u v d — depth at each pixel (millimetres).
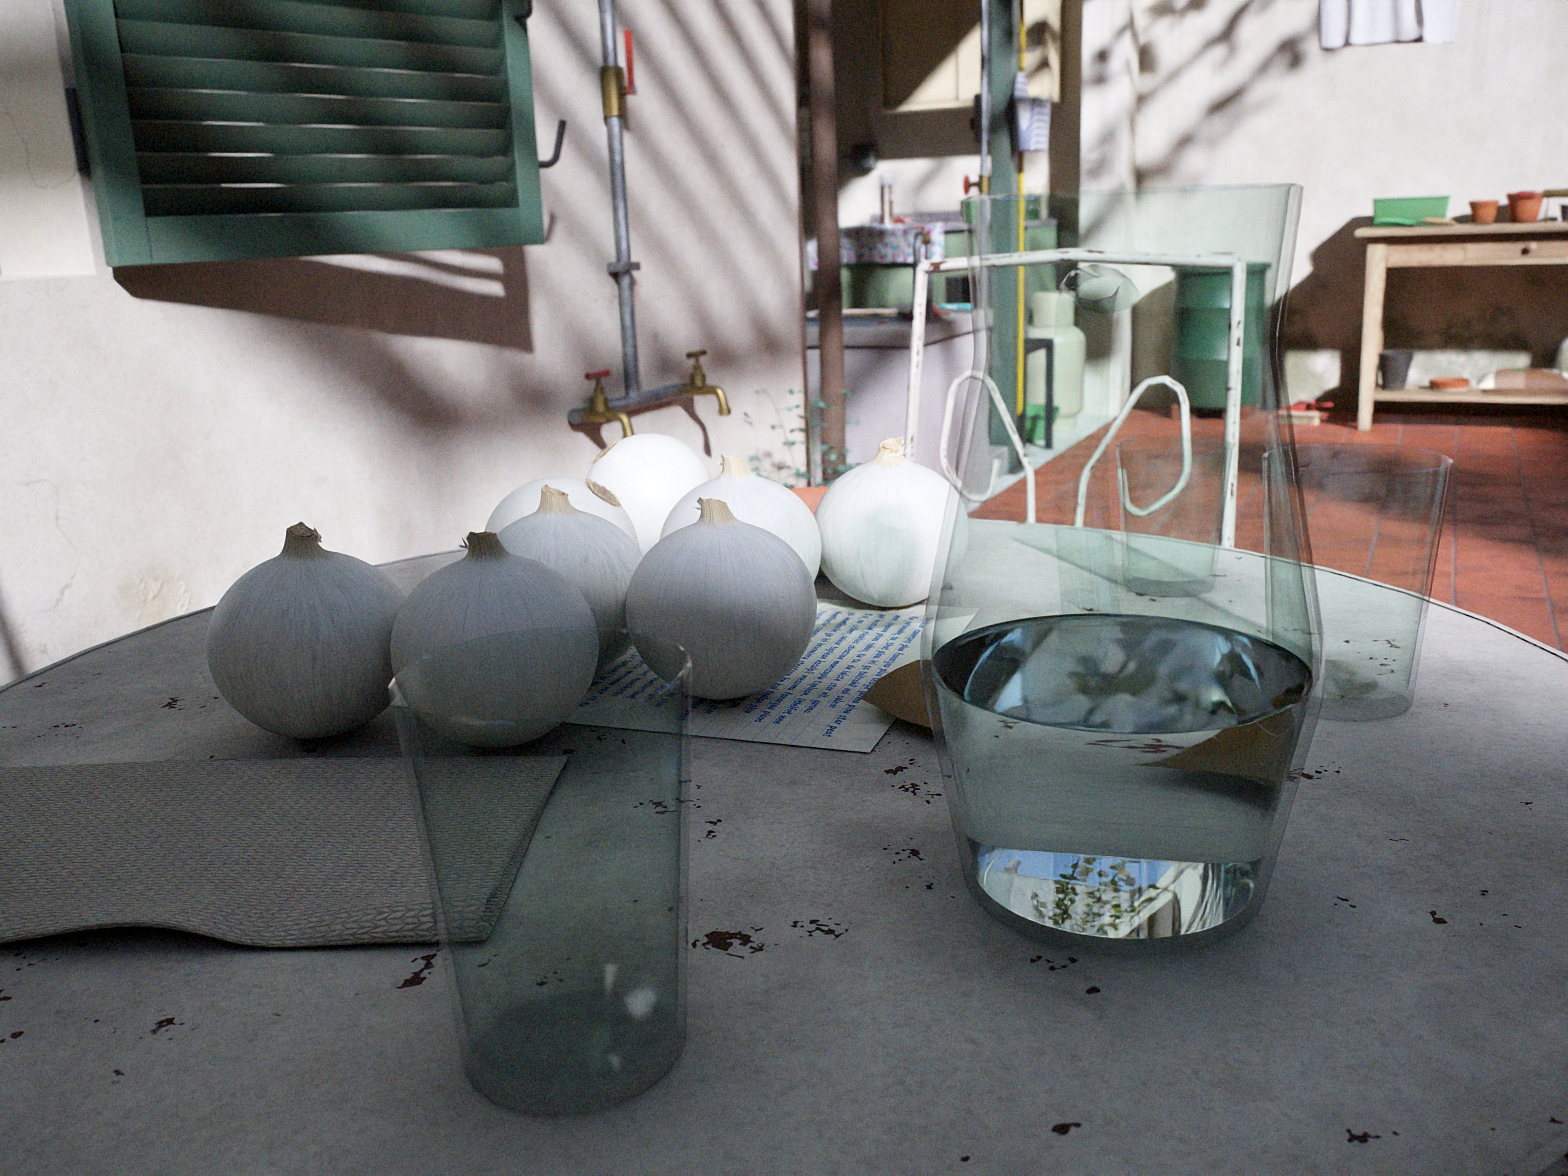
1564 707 560
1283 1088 327
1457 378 5671
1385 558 3590
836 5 6617
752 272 2878
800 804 496
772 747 551
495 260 2104
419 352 1964
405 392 1944
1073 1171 301
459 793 512
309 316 1770
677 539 581
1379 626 675
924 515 693
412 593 543
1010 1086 332
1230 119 5980
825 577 808
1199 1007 361
